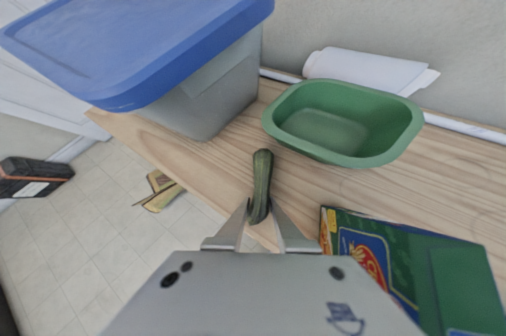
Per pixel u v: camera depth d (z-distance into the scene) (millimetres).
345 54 207
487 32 148
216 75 336
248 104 287
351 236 116
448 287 63
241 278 60
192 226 910
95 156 1271
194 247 861
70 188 1176
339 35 215
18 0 636
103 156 1256
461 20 149
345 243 123
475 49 161
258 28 269
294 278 60
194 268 66
